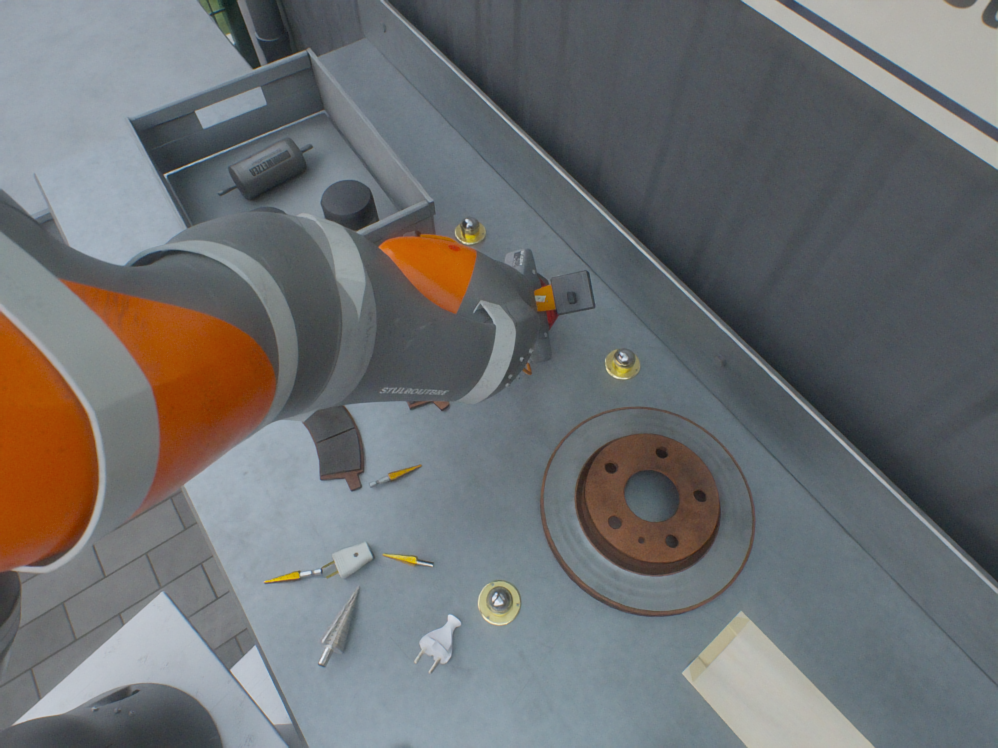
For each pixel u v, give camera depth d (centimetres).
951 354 56.7
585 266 94.4
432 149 106.6
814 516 75.9
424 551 74.0
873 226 56.7
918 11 44.5
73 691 77.7
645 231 86.2
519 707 66.1
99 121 142.6
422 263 52.6
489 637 69.4
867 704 66.1
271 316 31.8
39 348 20.9
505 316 52.5
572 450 77.9
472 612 70.7
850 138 54.2
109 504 23.0
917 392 62.0
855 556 73.6
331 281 37.4
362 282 39.1
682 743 64.5
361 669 67.9
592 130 84.4
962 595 64.3
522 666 68.0
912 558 67.7
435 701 66.4
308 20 161.5
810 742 64.2
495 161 102.3
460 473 78.6
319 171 103.0
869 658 68.3
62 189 102.3
